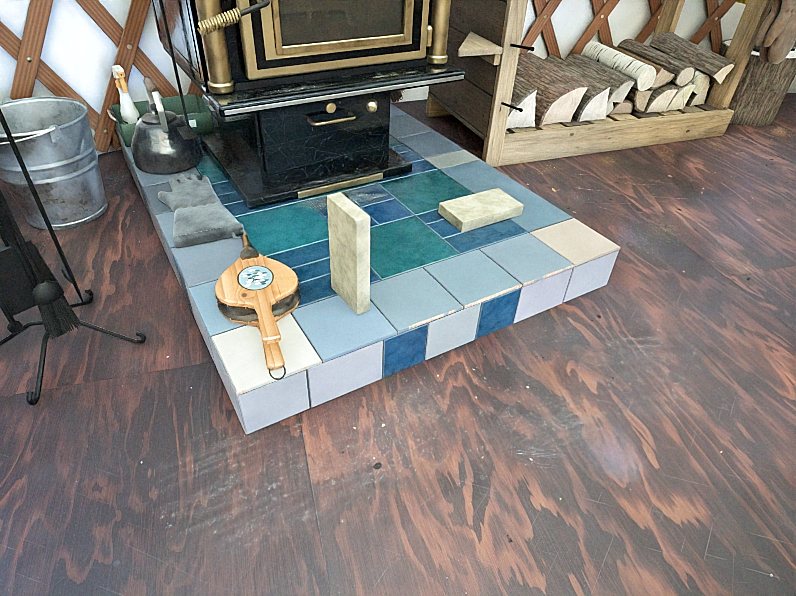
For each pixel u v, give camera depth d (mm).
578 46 2560
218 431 1001
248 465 947
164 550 824
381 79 1269
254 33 1094
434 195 1507
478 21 1791
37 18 1584
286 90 1180
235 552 826
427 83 1309
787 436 1042
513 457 981
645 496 928
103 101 1845
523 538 861
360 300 1067
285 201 1448
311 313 1088
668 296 1384
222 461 951
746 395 1123
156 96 1441
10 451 949
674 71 2124
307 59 1183
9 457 940
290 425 1018
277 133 1351
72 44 1703
